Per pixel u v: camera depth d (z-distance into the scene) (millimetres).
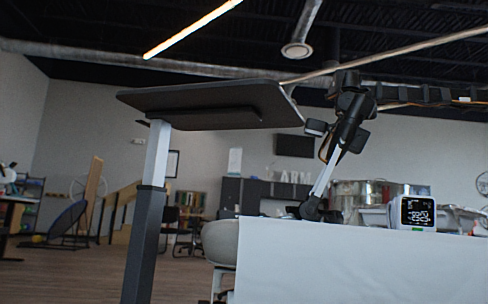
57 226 6094
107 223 9282
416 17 8207
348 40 9255
